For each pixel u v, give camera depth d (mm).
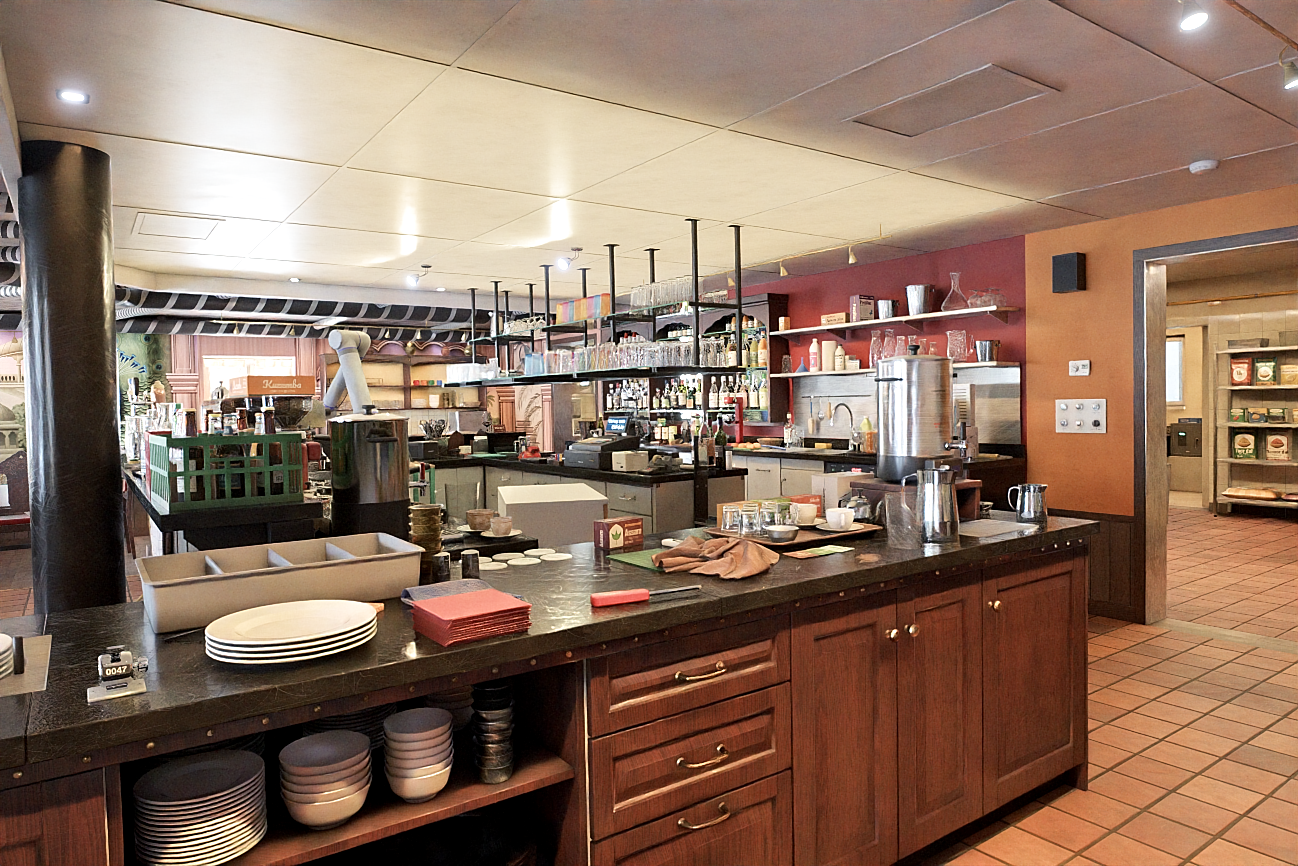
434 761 1447
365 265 5754
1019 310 5141
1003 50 2369
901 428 2641
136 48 2238
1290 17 2179
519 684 1782
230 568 1832
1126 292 4611
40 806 1079
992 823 2486
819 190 3934
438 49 2293
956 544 2263
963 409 5126
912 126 3015
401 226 4536
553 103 2726
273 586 1607
